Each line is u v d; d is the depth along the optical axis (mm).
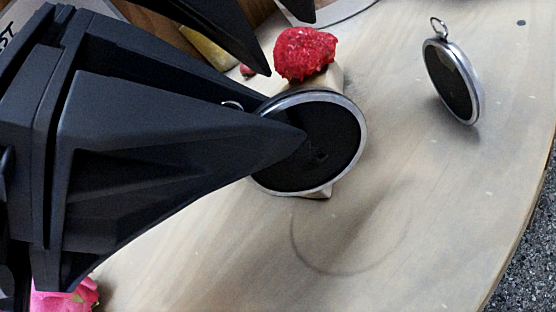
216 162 91
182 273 210
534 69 120
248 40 123
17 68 51
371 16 299
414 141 158
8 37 366
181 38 517
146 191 90
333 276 135
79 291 216
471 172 119
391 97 196
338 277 133
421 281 104
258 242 186
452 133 142
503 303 513
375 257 128
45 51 55
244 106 99
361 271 127
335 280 133
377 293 114
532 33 133
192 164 88
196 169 89
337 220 159
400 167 153
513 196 96
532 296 462
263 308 147
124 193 87
